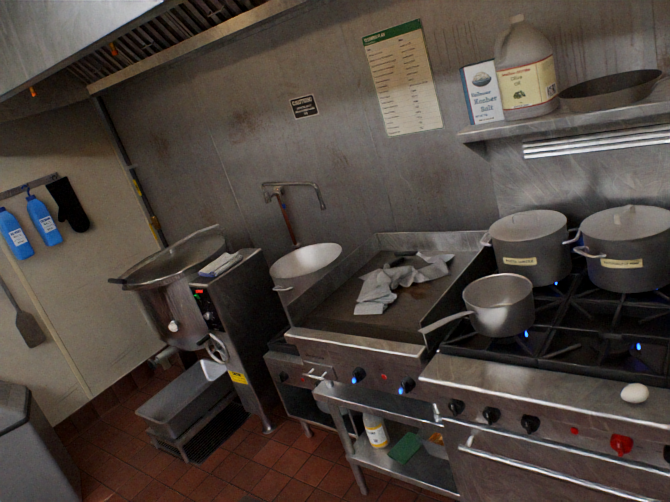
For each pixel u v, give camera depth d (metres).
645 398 1.147
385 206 2.432
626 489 1.293
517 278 1.581
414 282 2.028
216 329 2.634
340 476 2.426
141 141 3.422
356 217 2.579
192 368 3.230
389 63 2.077
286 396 2.669
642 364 1.327
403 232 2.309
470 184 2.115
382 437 2.164
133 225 3.775
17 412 2.553
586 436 1.305
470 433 1.543
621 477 1.285
